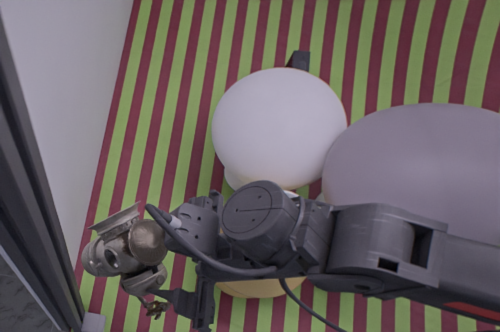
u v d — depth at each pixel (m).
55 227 0.378
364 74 0.978
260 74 0.745
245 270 0.383
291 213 0.394
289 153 0.701
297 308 0.844
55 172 0.532
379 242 0.377
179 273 0.868
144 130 0.957
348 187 0.641
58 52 0.445
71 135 0.590
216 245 0.479
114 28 0.816
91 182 0.889
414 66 0.977
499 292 0.376
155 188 0.919
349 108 0.957
